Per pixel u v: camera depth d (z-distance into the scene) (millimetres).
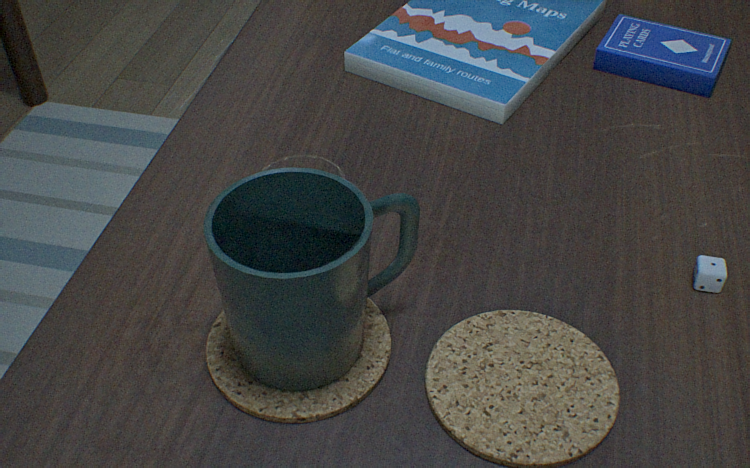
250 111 634
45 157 1269
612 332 472
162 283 500
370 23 735
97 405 435
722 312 484
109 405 435
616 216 546
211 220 400
